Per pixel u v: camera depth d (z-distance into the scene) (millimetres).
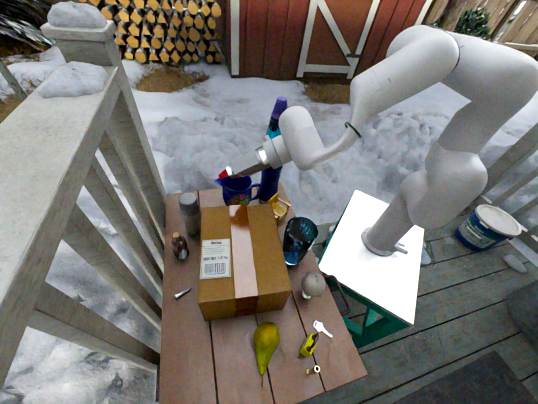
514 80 348
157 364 602
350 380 486
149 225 724
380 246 756
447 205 492
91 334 328
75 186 269
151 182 741
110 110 409
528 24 5688
